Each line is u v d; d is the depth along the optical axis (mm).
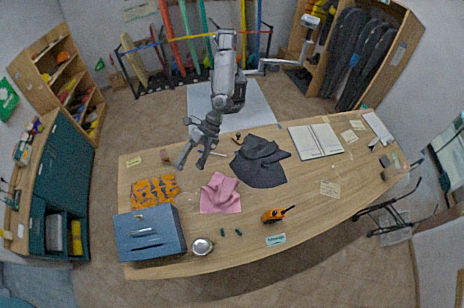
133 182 688
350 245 1277
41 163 793
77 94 1754
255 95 1115
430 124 855
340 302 947
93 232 1285
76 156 1341
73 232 1077
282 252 1304
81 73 1514
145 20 1821
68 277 911
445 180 1360
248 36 2395
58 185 974
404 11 497
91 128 1850
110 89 2570
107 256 1176
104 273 1069
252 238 583
